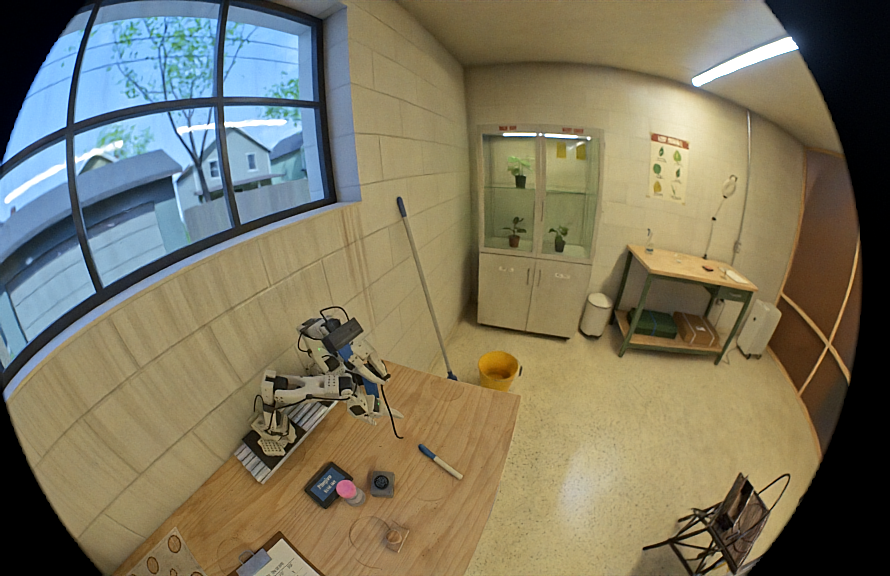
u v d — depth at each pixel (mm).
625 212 1665
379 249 1040
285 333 641
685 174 1225
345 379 451
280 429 421
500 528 754
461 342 2141
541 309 1915
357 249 908
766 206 728
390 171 1026
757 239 905
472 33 1099
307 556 245
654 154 1322
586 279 1643
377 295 1068
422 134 1237
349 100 724
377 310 1081
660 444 862
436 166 1461
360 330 427
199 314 400
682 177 1252
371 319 1046
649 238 1483
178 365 344
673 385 1204
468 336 2209
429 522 340
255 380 543
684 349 1313
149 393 266
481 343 2102
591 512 691
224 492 327
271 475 408
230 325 477
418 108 1151
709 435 698
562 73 1397
